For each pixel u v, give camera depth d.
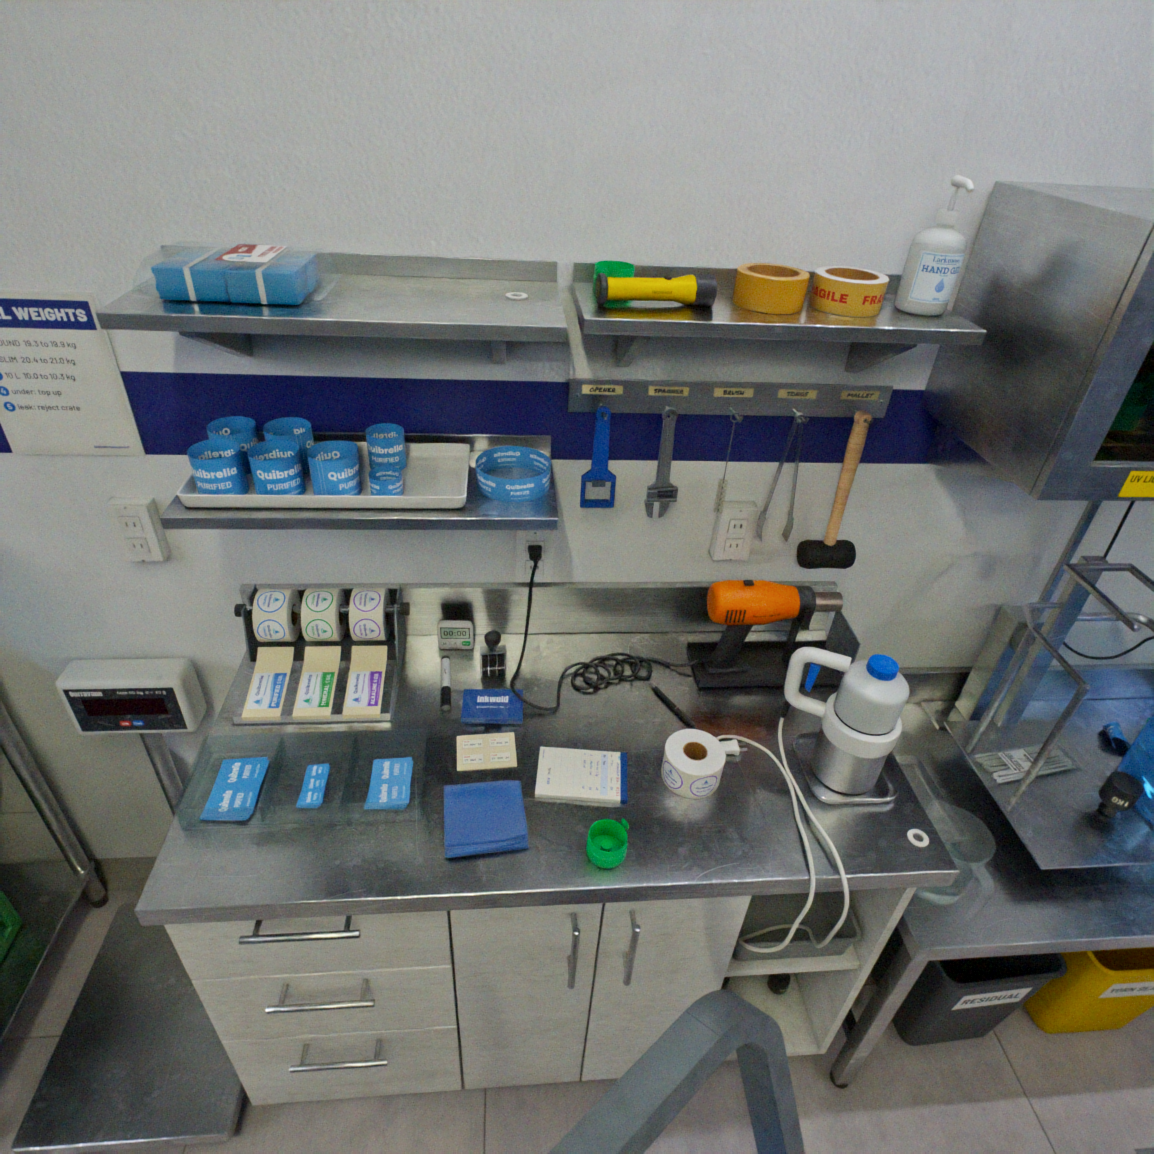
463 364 1.215
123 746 1.647
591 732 1.313
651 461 1.348
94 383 1.175
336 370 1.202
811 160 1.085
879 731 1.147
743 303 1.068
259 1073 1.374
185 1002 1.609
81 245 1.066
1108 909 1.337
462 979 1.240
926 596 1.593
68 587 1.396
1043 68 1.042
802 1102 1.600
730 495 1.404
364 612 1.340
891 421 1.342
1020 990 1.555
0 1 0.906
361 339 1.177
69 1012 1.667
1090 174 1.128
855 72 1.026
